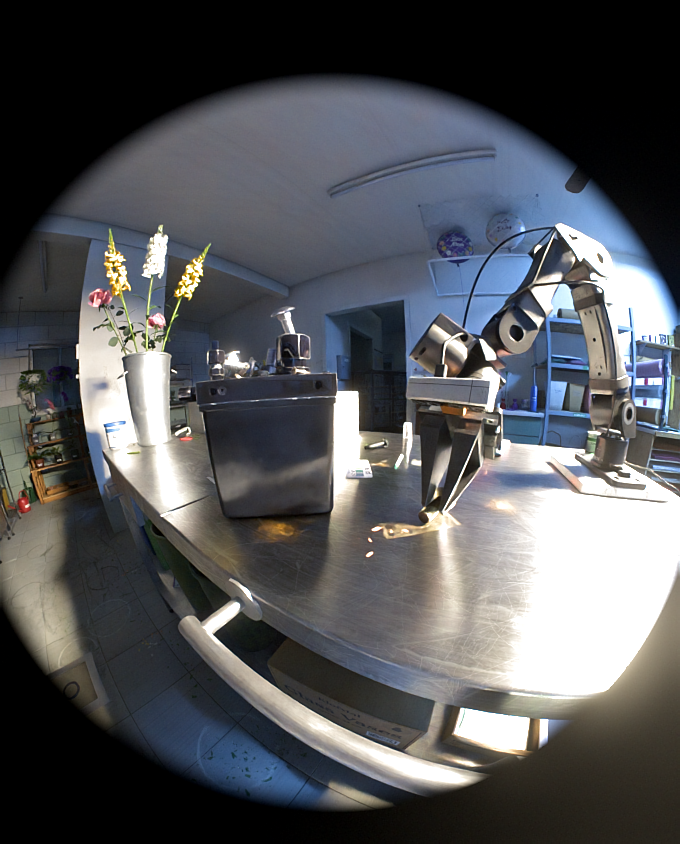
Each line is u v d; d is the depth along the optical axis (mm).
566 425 1636
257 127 560
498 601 119
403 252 2051
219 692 506
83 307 1001
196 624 122
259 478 243
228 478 238
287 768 275
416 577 159
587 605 84
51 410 1950
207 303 3133
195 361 4027
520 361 1783
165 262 1474
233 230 1538
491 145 534
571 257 177
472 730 234
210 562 180
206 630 121
